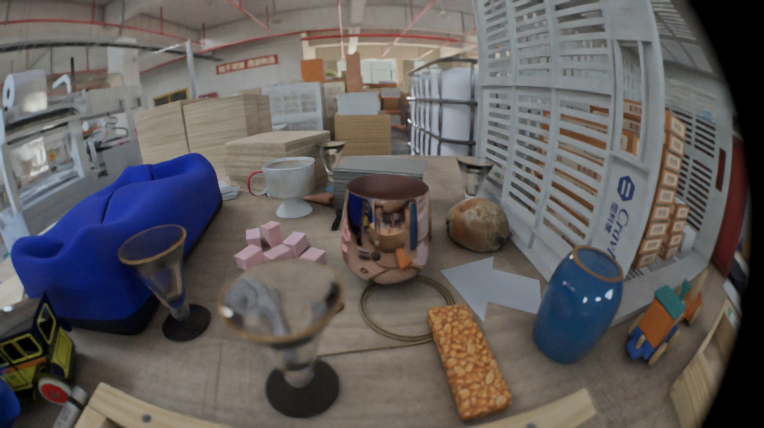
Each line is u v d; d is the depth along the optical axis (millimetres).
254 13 5981
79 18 2312
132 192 342
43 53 2968
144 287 250
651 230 178
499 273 293
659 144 78
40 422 102
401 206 239
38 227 1096
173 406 169
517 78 293
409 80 2007
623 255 138
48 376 131
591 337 129
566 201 232
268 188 473
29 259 169
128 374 190
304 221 476
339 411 171
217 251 401
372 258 262
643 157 103
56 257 172
